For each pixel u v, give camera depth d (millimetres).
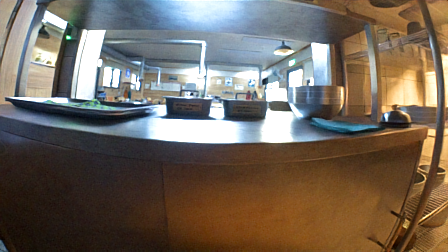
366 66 761
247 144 214
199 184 213
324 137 245
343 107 689
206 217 207
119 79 5234
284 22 523
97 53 702
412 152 270
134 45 4181
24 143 190
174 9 459
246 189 220
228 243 205
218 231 206
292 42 3597
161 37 3607
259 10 457
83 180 203
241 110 522
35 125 173
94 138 188
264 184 224
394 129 273
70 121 229
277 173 228
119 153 191
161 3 420
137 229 204
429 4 482
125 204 209
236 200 216
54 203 184
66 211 187
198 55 5261
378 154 255
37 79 1002
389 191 253
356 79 743
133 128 250
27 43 305
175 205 204
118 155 190
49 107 248
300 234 221
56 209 183
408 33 414
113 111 278
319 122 355
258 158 213
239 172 222
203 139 223
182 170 212
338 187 238
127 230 201
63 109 253
